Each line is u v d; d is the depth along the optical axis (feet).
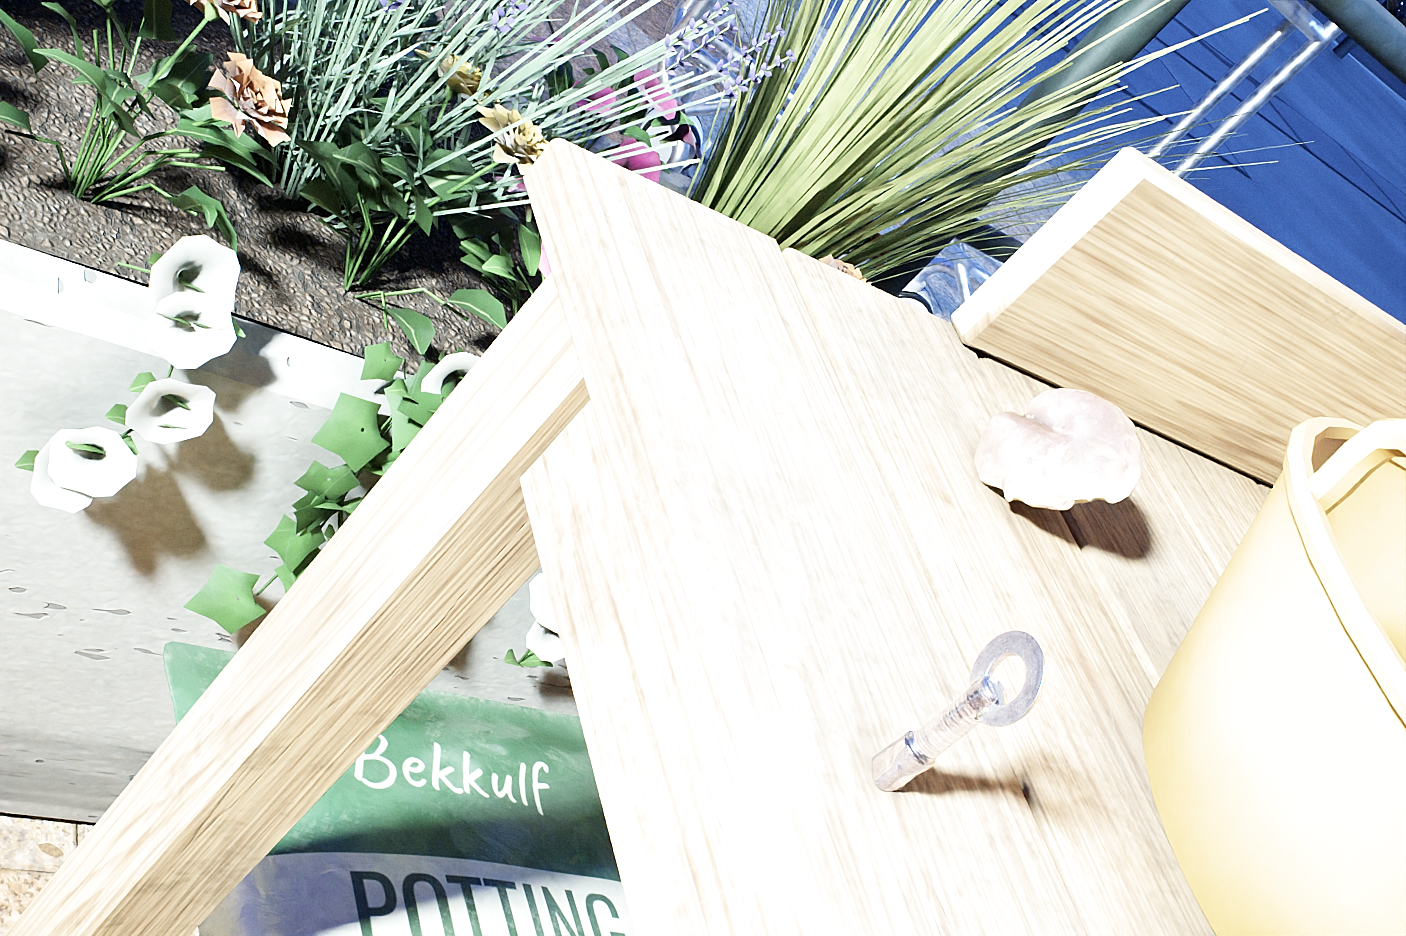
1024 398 2.078
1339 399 2.385
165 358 2.612
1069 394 1.832
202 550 3.116
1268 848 1.401
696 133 8.389
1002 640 1.228
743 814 1.197
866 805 1.243
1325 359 2.293
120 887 2.208
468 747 3.210
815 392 1.680
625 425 1.447
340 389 2.919
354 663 1.931
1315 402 2.374
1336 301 2.191
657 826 1.411
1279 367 2.277
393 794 2.944
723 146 4.039
